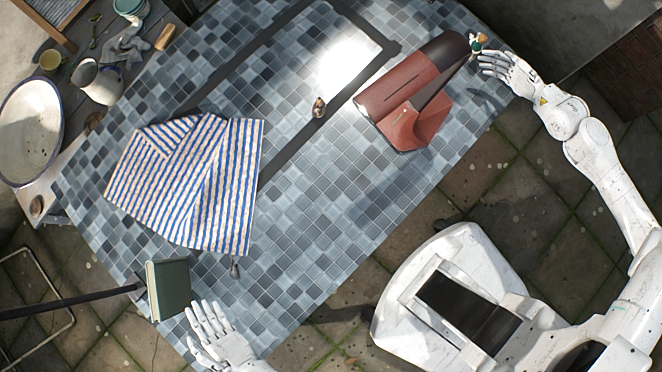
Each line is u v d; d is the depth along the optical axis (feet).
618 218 2.488
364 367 5.620
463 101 3.414
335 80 3.426
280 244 3.270
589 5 4.151
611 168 2.474
